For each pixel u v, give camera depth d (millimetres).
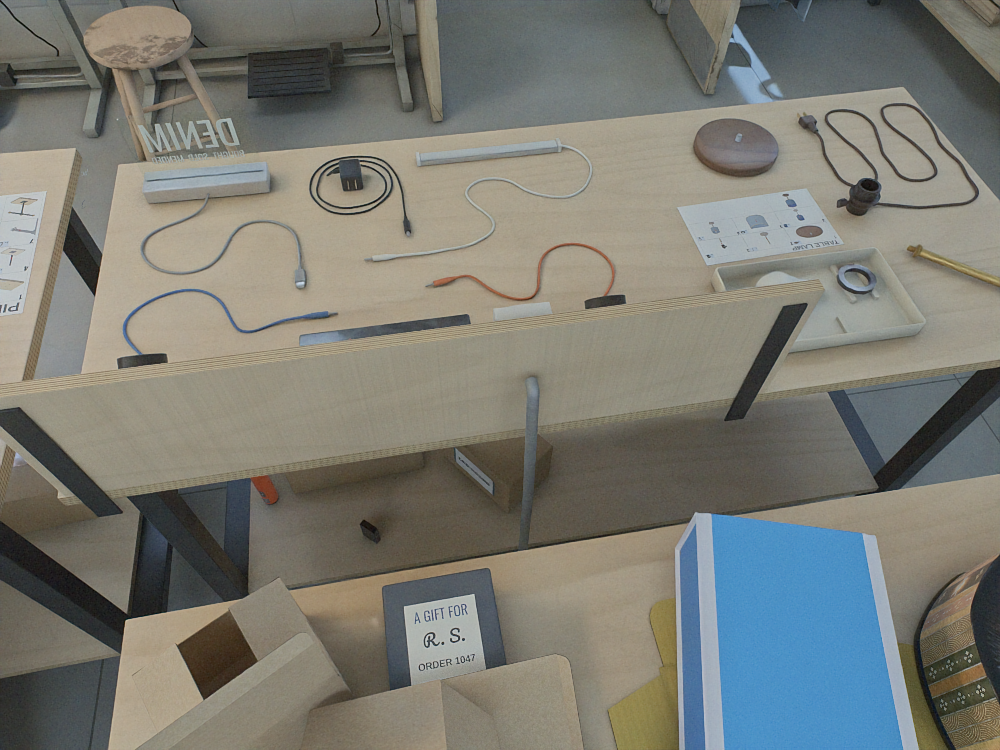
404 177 1284
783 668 704
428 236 1201
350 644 823
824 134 1373
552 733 727
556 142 1334
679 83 2934
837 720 680
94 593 1178
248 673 568
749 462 1601
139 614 1407
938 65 3023
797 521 920
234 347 1061
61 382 757
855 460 1609
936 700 783
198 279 1136
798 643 718
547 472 1554
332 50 2803
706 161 1309
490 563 880
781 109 1417
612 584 868
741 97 2885
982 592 754
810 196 1272
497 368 862
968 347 1086
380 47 3042
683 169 1310
